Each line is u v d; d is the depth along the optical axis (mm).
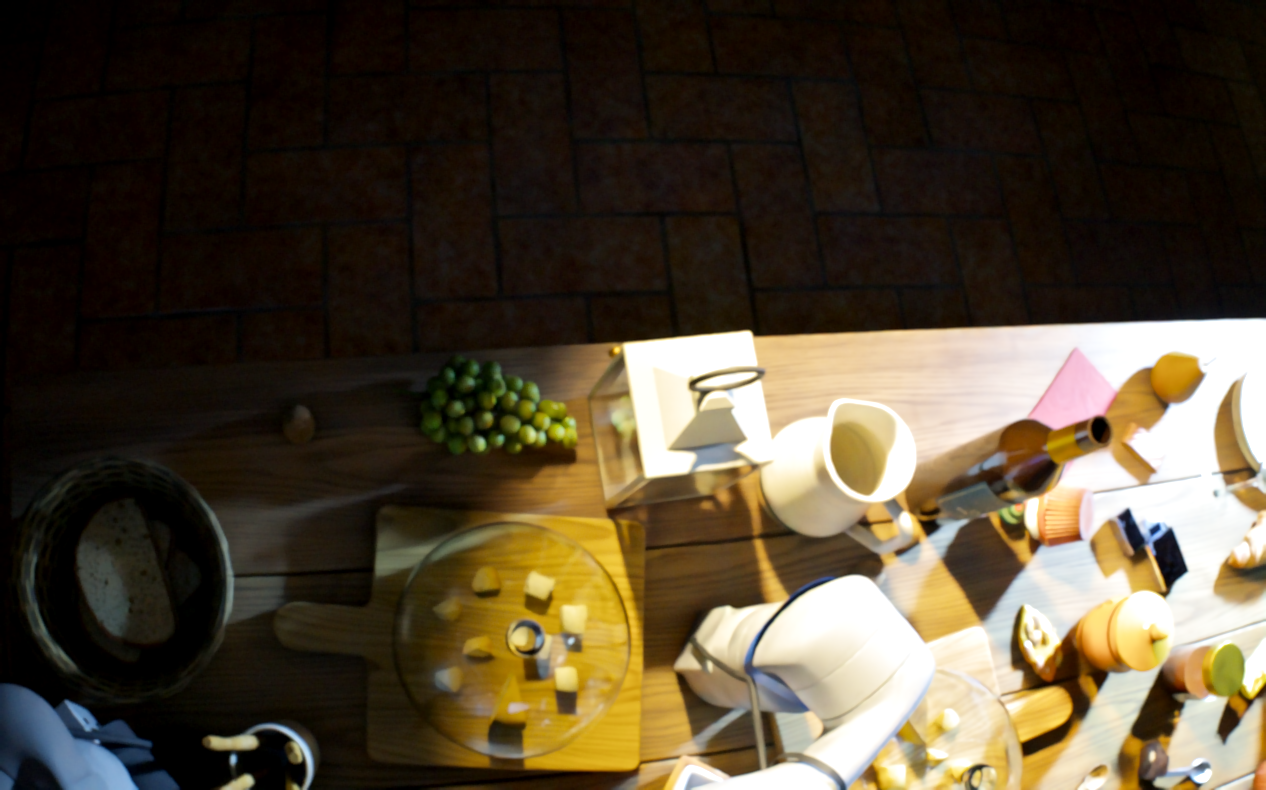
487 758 882
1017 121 2218
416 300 1788
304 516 922
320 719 876
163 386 920
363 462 949
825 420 928
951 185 2119
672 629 975
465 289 1812
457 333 1788
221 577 820
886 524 1055
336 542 923
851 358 1095
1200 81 2447
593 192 1918
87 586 801
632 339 1860
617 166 1944
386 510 921
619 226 1912
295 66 1848
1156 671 1087
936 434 1096
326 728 875
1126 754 1051
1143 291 2182
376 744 862
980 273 2077
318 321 1735
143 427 905
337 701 885
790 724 954
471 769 896
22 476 861
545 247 1867
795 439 934
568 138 1937
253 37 1846
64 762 441
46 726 447
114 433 896
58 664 769
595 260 1883
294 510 922
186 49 1805
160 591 818
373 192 1819
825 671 670
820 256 1997
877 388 1093
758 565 1011
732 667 821
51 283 1630
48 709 464
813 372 1080
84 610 806
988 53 2255
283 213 1769
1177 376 1135
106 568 810
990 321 2051
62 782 433
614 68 2002
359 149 1834
